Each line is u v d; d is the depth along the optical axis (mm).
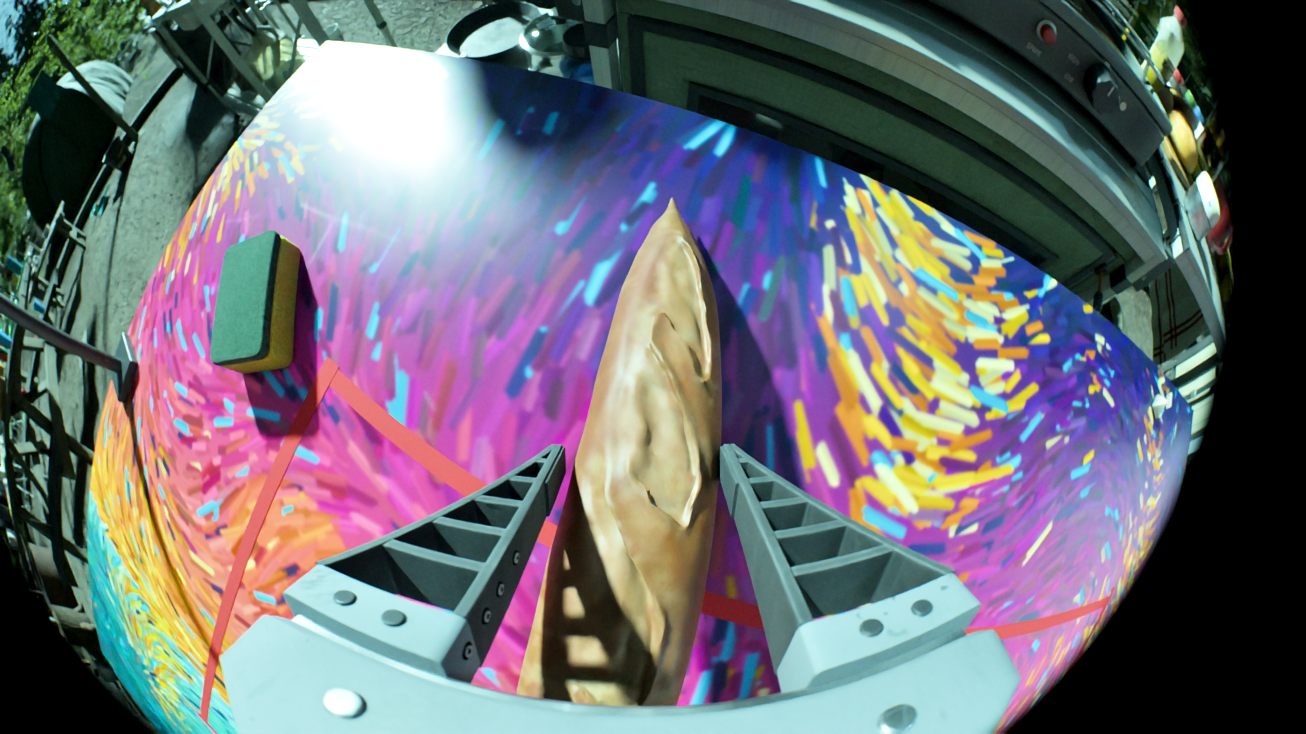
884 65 228
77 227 1861
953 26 209
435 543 78
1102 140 136
